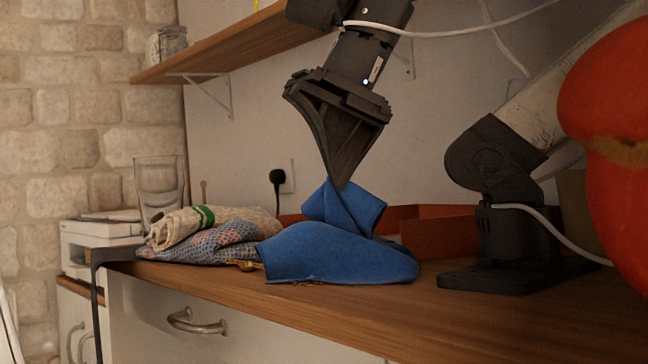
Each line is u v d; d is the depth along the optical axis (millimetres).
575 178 765
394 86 1175
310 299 559
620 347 386
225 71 1694
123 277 1100
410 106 1142
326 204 676
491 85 998
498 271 600
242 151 1670
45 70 1835
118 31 1930
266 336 686
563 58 602
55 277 1801
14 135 1789
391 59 1180
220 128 1775
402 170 1165
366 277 634
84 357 1517
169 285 799
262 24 1203
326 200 675
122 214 1562
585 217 759
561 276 588
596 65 387
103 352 1379
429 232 760
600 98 372
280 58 1498
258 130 1595
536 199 586
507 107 607
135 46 1947
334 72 662
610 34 406
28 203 1791
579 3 880
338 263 649
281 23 1207
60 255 1802
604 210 380
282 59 1491
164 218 884
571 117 399
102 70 1905
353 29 668
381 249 645
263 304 599
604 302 504
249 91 1628
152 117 1944
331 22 690
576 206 766
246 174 1656
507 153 596
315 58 1379
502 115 606
